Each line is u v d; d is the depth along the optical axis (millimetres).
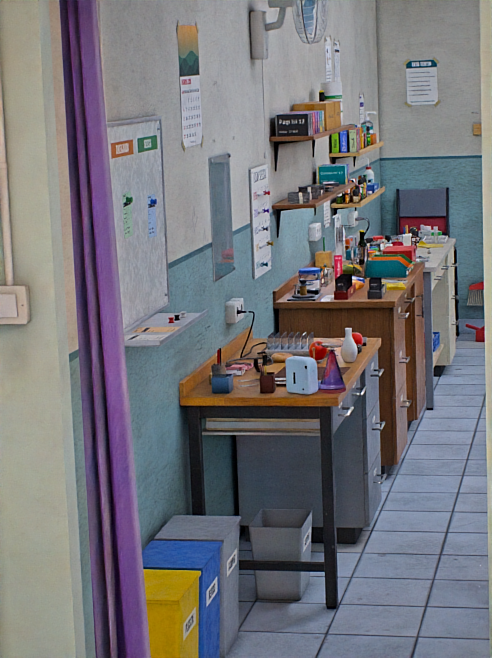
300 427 5531
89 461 3868
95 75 3739
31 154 3554
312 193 7394
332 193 7707
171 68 5440
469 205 10984
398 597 5656
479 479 7211
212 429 5599
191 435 5557
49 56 3571
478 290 11066
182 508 5554
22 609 3737
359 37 10075
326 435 5461
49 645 3738
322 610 5552
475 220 10992
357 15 9990
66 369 3676
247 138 6673
